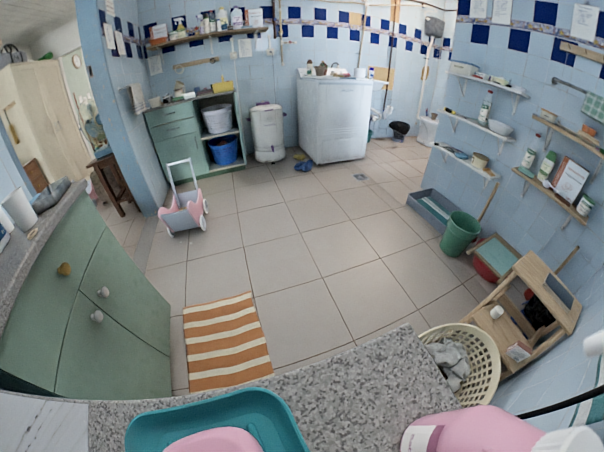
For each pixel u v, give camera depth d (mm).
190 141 1802
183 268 1247
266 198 1814
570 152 611
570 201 642
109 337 440
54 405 77
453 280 1136
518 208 1044
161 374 629
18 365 127
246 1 1436
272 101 2264
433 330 689
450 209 1630
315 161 2243
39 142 1257
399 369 139
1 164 245
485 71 949
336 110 1893
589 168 520
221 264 1278
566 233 726
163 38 1302
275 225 1549
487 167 1207
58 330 265
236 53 1757
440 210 1615
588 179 539
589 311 371
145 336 634
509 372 539
